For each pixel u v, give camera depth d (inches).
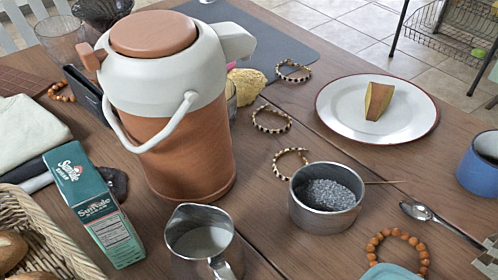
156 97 16.41
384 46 83.20
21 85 31.19
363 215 23.10
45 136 25.78
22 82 31.46
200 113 18.13
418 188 24.24
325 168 22.70
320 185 23.44
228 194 24.31
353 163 25.65
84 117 29.10
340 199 23.14
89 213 16.91
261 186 24.64
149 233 22.69
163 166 20.59
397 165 25.45
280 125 28.06
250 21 36.85
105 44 16.63
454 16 81.62
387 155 26.01
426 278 20.55
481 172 22.23
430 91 73.61
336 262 21.25
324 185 23.10
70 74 28.49
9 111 28.61
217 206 23.76
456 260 21.15
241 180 24.98
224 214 18.72
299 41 34.56
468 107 70.59
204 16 37.62
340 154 26.17
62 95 30.77
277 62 32.69
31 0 39.89
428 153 26.03
